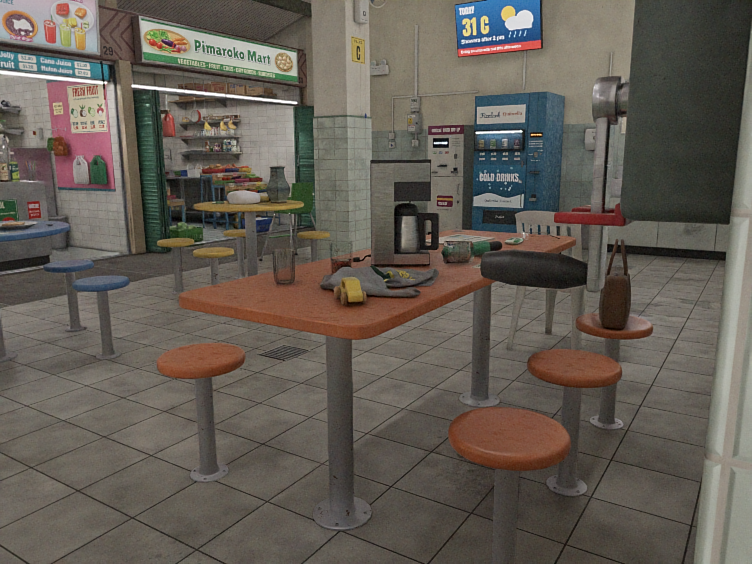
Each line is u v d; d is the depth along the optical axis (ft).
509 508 5.049
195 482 7.056
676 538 5.951
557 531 6.078
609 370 6.369
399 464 7.428
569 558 5.670
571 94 24.483
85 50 21.167
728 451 0.804
